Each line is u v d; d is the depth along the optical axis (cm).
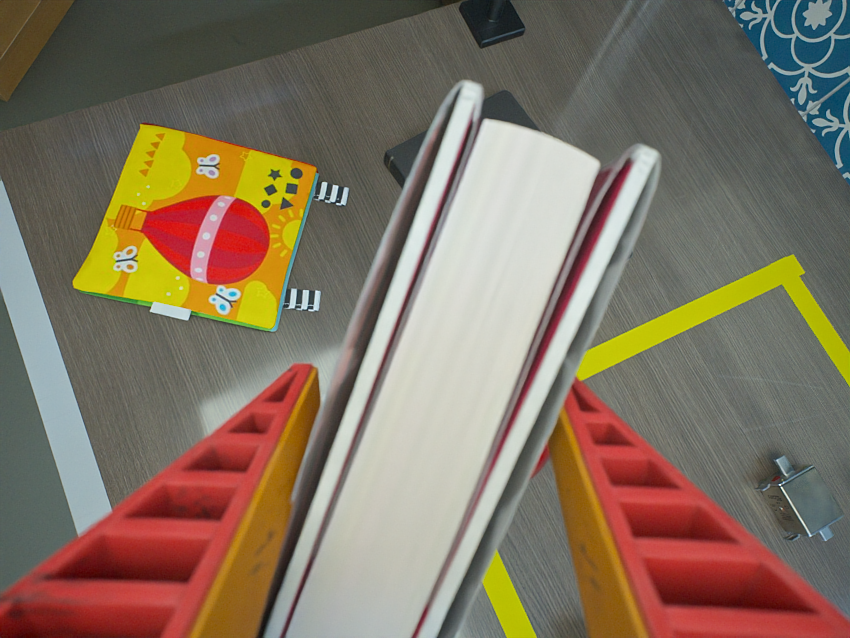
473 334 9.1
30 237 51.9
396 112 60.3
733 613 6.0
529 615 48.2
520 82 63.3
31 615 6.3
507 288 9.0
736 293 59.3
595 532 7.5
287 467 9.1
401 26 63.4
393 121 60.0
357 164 58.0
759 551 6.8
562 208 8.8
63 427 48.1
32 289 50.9
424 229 8.7
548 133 61.9
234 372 50.8
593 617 7.5
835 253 62.1
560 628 48.3
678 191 61.9
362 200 57.0
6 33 140.8
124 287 49.8
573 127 62.6
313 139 58.2
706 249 60.3
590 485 8.0
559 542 50.2
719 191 62.6
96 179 54.2
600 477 8.0
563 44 65.5
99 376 49.3
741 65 67.9
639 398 54.8
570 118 62.8
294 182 54.4
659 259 59.3
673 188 62.0
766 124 65.9
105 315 50.8
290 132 58.1
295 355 51.9
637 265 58.8
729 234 61.2
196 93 58.0
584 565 8.0
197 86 58.2
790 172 64.4
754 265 60.5
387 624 9.6
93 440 47.8
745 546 6.9
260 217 53.0
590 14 67.2
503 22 63.8
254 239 52.4
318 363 51.9
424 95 61.3
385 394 9.3
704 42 68.2
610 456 8.5
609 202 8.9
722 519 7.3
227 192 53.3
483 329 9.1
